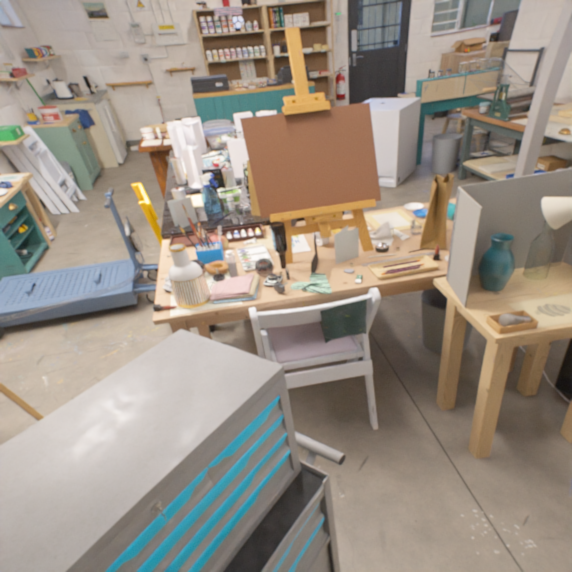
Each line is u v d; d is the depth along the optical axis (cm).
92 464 67.7
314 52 702.4
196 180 284.7
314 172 180.7
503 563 150.3
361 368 180.6
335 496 171.1
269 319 158.3
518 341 145.7
